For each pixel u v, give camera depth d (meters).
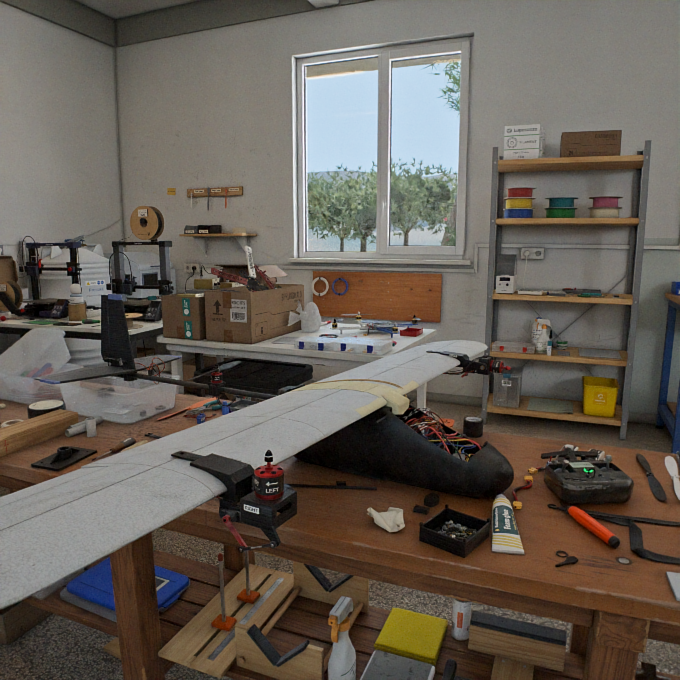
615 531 0.932
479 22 3.699
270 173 4.477
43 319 3.353
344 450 1.158
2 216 3.991
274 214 4.524
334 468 1.207
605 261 3.658
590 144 3.268
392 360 1.550
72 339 4.099
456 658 1.299
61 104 4.386
